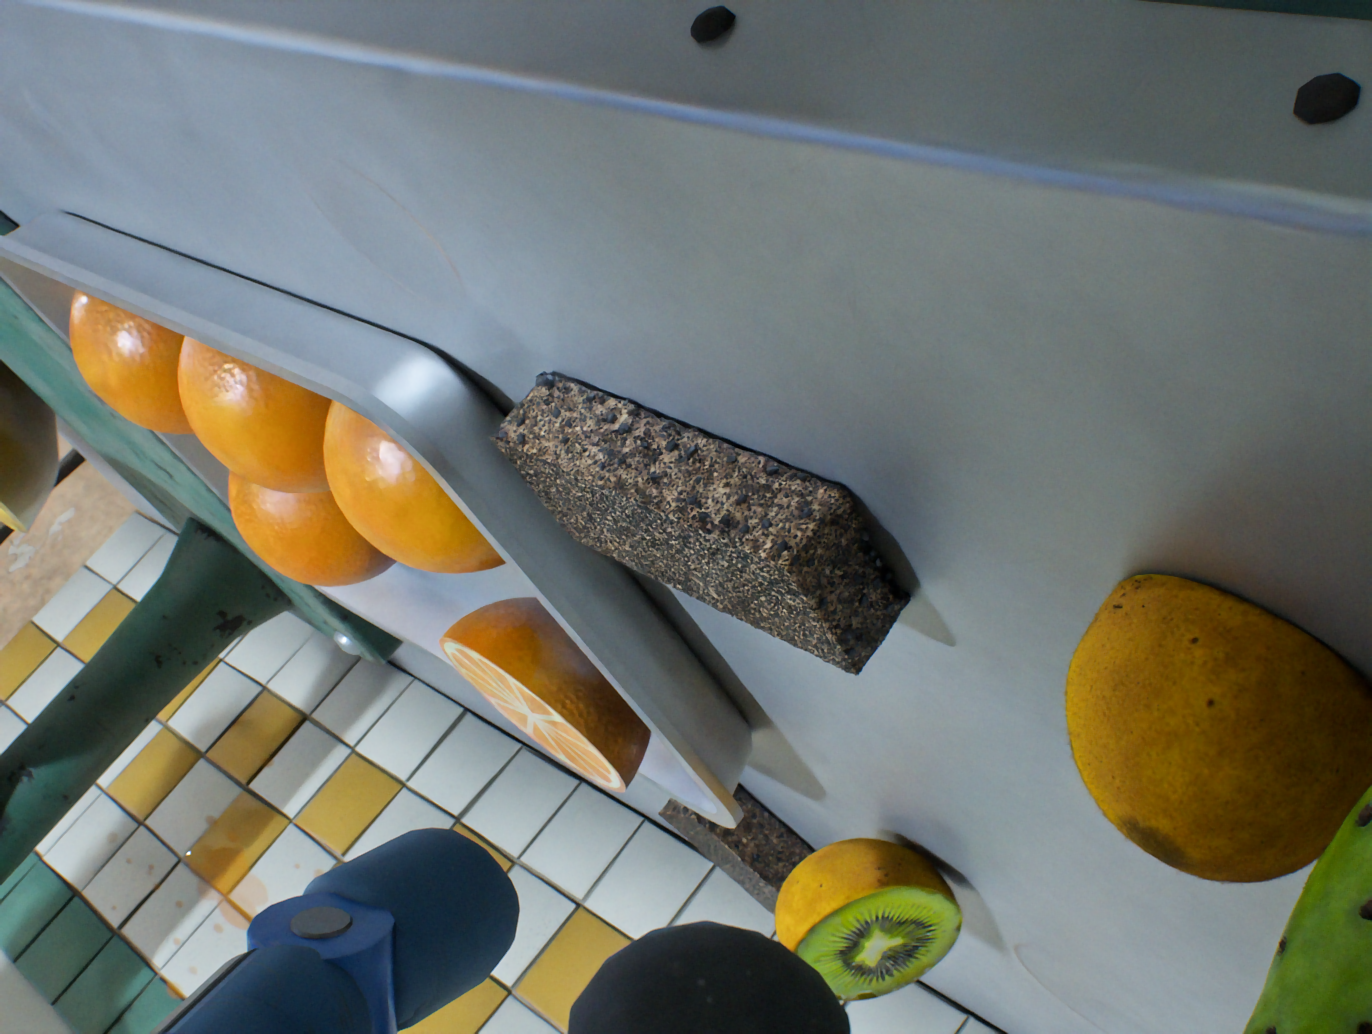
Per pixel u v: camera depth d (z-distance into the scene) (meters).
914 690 0.449
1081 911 0.509
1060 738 0.408
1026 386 0.289
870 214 0.278
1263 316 0.233
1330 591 0.278
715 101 0.288
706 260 0.330
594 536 0.441
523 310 0.416
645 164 0.315
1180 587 0.303
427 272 0.439
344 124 0.396
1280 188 0.217
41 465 0.993
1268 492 0.267
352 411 0.508
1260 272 0.226
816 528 0.369
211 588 0.896
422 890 0.216
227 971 0.198
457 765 0.953
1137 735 0.297
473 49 0.337
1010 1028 0.705
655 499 0.392
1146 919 0.475
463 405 0.476
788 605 0.384
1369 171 0.212
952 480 0.336
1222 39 0.240
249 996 0.192
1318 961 0.241
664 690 0.548
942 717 0.452
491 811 0.921
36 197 0.664
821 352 0.329
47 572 1.285
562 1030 0.818
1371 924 0.238
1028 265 0.260
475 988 0.852
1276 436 0.253
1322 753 0.289
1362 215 0.209
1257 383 0.246
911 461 0.341
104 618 1.190
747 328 0.342
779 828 0.674
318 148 0.419
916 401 0.319
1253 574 0.289
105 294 0.565
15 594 1.285
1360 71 0.223
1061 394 0.284
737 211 0.306
